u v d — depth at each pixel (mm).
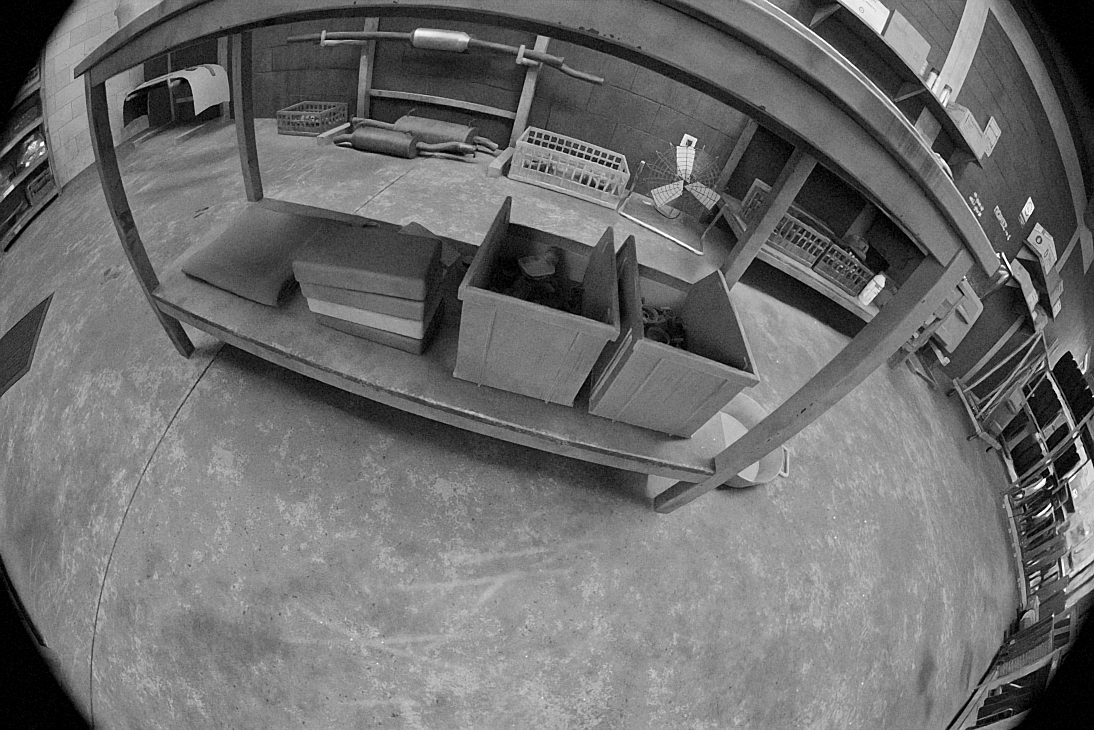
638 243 1598
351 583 485
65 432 281
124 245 333
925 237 208
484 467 720
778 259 1467
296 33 1306
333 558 502
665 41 168
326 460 617
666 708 447
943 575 749
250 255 573
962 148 1025
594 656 511
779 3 1012
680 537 722
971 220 155
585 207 1703
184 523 399
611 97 1673
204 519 428
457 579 554
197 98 1156
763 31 131
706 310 670
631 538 696
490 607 536
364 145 1529
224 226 629
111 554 243
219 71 1214
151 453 435
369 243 483
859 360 339
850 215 1832
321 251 444
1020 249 1228
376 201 1267
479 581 563
